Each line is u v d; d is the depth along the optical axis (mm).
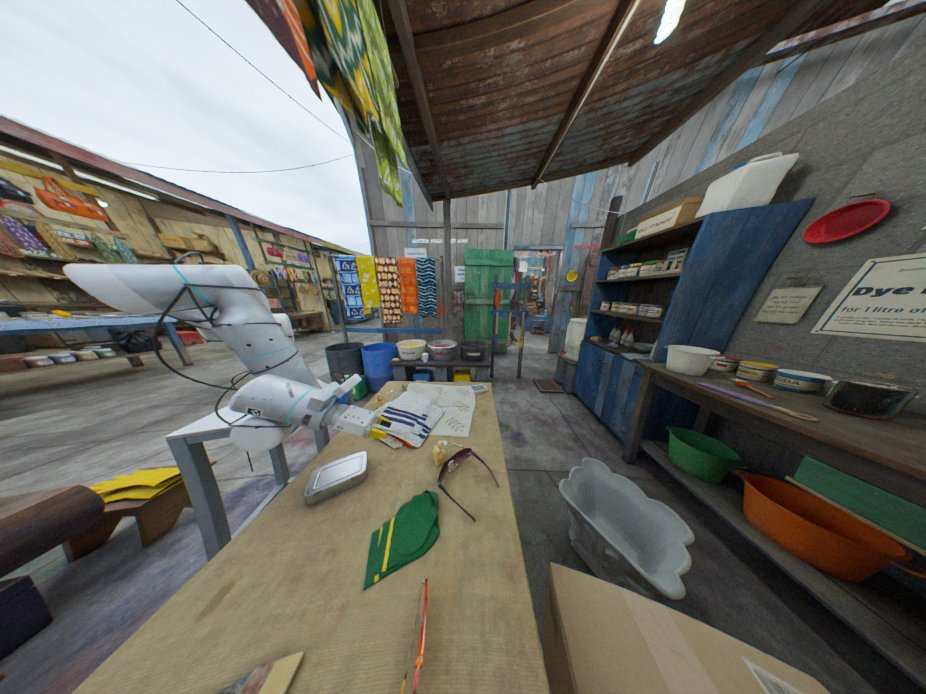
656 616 597
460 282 3873
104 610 1082
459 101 1406
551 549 1100
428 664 342
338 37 509
